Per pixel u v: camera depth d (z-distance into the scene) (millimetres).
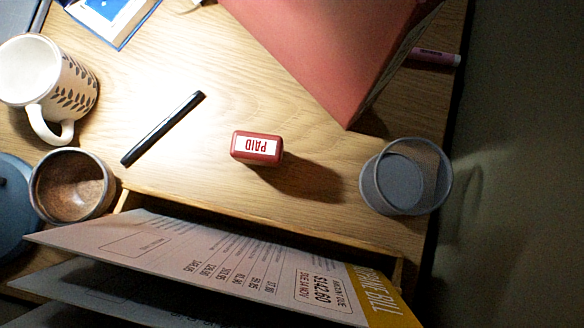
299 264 340
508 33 412
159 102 483
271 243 398
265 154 400
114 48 491
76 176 450
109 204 421
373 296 296
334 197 466
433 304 437
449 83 492
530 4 376
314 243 447
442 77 493
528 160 317
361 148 476
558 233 259
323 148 476
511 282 299
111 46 491
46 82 477
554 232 263
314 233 375
